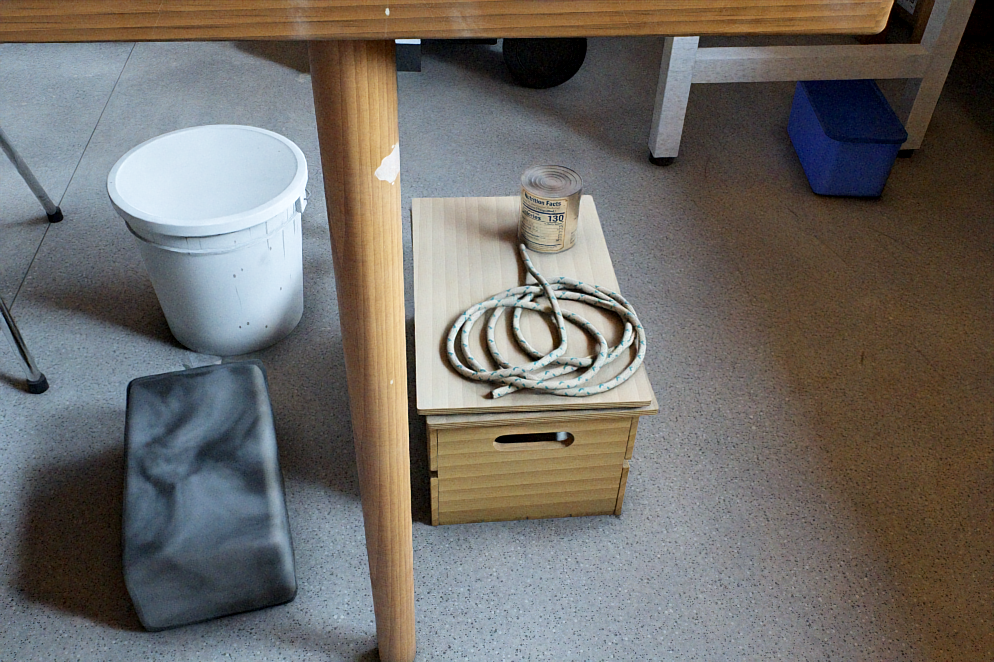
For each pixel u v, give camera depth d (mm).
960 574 1104
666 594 1069
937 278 1557
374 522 812
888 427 1286
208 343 1333
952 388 1351
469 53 2177
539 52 1987
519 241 1228
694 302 1485
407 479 792
